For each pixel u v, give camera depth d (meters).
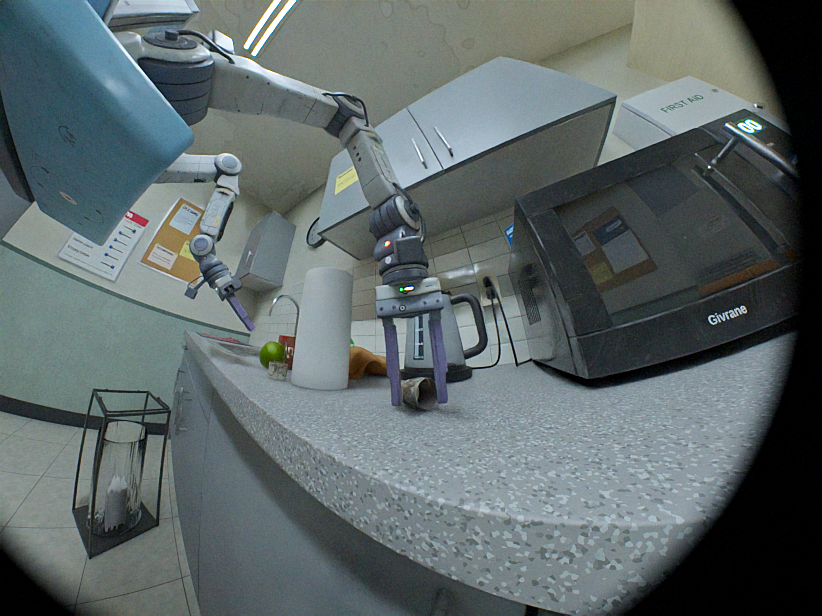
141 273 0.997
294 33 0.743
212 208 0.430
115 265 0.838
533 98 0.327
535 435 0.061
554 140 0.311
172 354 1.005
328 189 0.948
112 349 0.679
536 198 0.195
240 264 1.629
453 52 0.764
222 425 0.242
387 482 0.054
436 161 0.512
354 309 0.888
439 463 0.063
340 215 0.745
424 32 0.697
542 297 0.203
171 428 0.637
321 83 1.052
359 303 0.884
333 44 0.815
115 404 0.554
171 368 0.958
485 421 0.103
